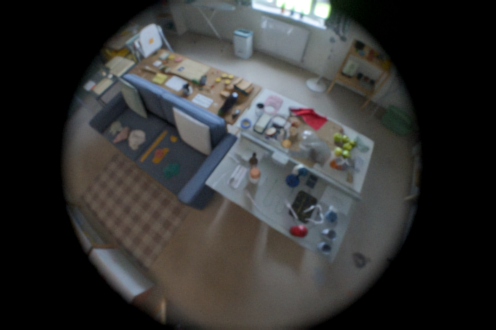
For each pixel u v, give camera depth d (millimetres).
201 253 1787
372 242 1766
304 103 2635
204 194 1645
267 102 1695
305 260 1733
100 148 2372
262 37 2839
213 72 1880
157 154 1781
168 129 1930
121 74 2020
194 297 1596
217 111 1663
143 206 2004
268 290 1620
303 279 1652
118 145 1868
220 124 1526
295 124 1494
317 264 1709
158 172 1714
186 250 1800
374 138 2354
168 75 1919
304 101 2653
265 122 1506
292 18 2298
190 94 1770
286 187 1333
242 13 2689
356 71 2455
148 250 1791
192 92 1781
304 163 1412
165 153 1802
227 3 2543
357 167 1376
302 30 2346
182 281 1663
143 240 1837
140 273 1649
